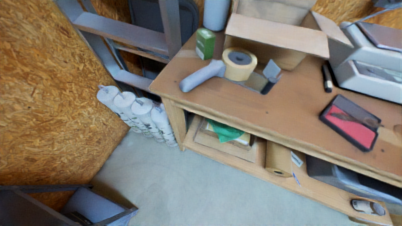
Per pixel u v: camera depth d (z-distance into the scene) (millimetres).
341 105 344
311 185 805
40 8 444
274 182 805
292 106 333
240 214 888
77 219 699
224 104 320
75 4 471
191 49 447
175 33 394
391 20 461
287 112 321
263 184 1004
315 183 813
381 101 369
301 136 285
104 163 1005
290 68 409
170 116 528
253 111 315
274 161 756
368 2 448
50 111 565
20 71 447
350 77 349
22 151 521
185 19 670
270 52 388
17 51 427
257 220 877
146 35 447
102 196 816
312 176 800
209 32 375
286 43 291
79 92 654
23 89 468
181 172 1009
